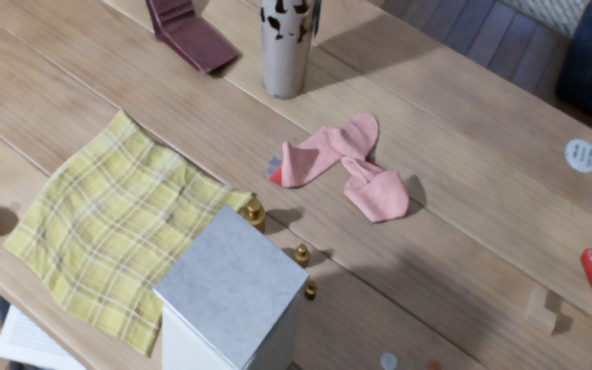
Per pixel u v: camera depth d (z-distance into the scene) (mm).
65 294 980
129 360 938
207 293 815
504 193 1137
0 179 1077
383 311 1007
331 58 1272
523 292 1040
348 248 1059
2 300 1306
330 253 1052
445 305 1019
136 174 1100
